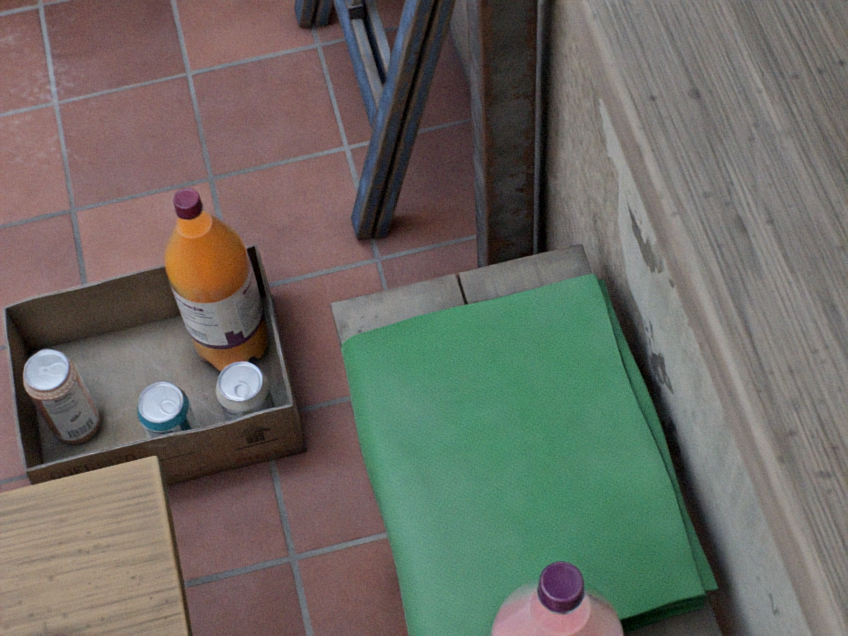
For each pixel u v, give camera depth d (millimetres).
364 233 2128
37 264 2157
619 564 1369
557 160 1739
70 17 2384
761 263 397
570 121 1615
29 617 1107
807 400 376
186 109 2282
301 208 2183
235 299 1896
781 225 402
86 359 2070
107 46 2351
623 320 1590
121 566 1123
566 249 1595
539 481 1410
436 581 1369
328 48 2328
